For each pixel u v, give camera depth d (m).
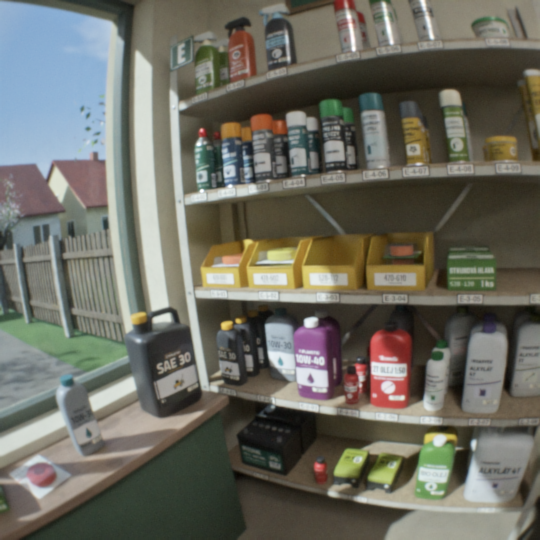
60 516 0.552
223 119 1.293
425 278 0.862
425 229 1.133
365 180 0.858
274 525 1.226
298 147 0.944
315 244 1.072
